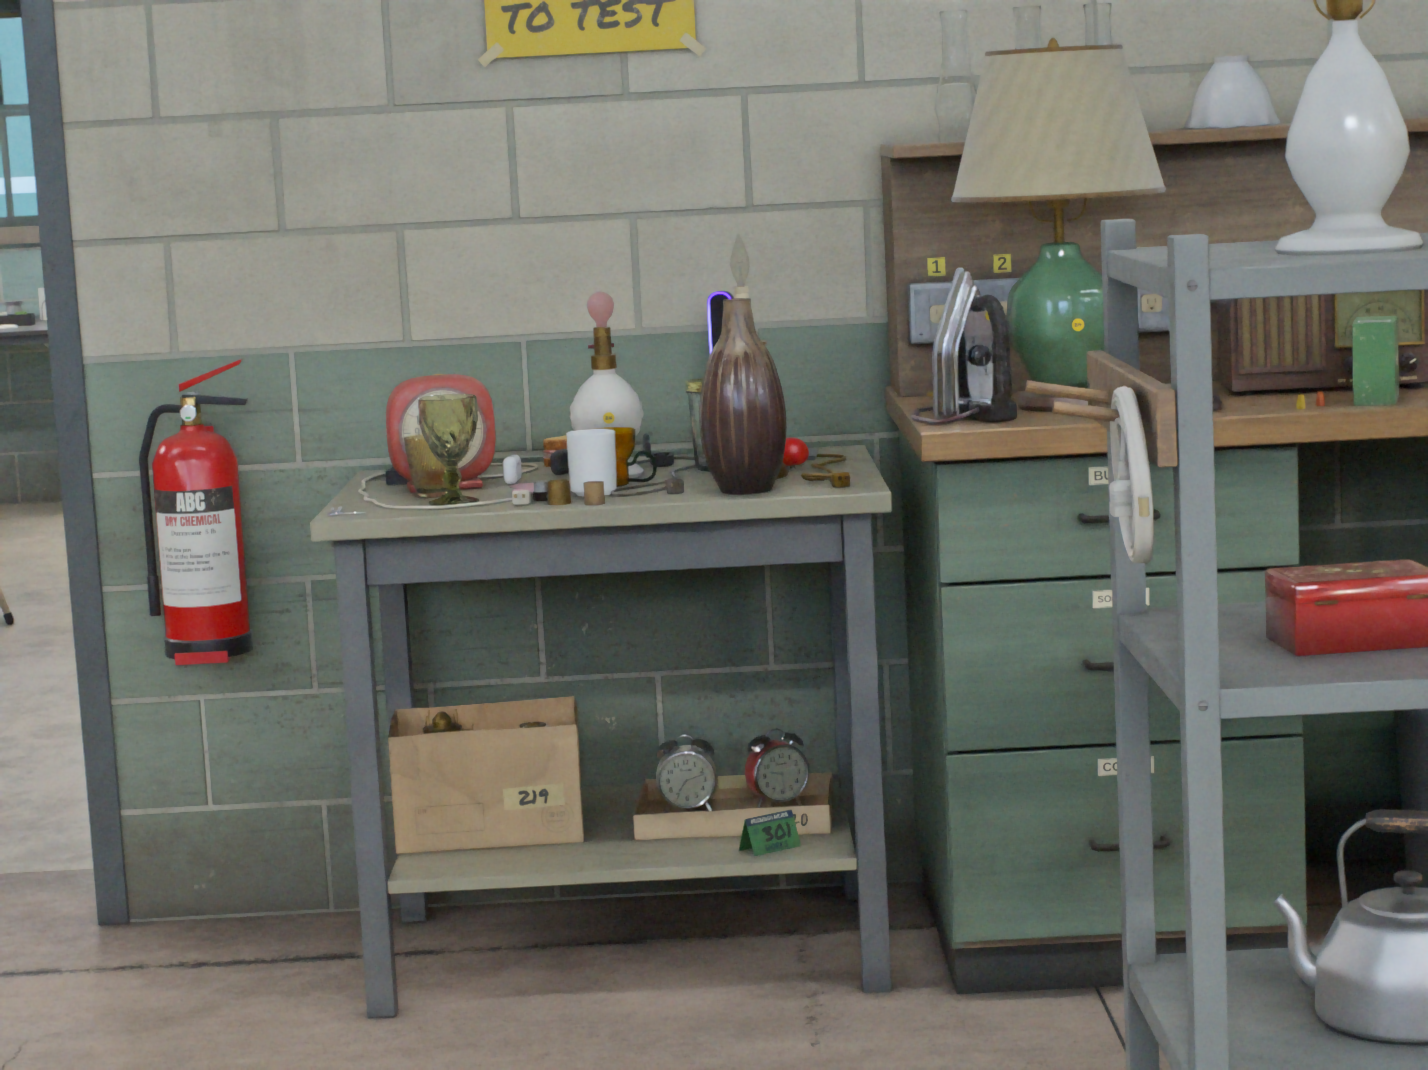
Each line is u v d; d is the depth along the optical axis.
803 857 4.419
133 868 5.040
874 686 4.360
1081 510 4.219
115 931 5.002
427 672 4.992
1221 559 4.232
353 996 4.550
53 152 4.849
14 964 4.829
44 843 5.671
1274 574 2.730
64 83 4.837
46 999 4.619
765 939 4.750
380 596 4.874
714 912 4.928
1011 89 4.266
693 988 4.501
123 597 4.969
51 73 4.830
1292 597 2.670
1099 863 4.299
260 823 5.030
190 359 4.908
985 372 4.312
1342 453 4.949
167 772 5.014
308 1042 4.329
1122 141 4.255
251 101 4.845
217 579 4.799
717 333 4.821
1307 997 2.855
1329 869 5.001
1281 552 4.231
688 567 4.340
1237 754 4.276
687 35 4.826
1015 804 4.284
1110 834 4.292
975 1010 4.319
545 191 4.870
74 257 4.880
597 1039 4.273
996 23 4.836
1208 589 2.525
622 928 4.859
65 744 6.616
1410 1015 2.687
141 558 4.958
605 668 4.994
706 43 4.836
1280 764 4.279
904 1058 4.116
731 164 4.866
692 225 4.881
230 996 4.584
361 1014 4.454
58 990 4.665
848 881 4.955
